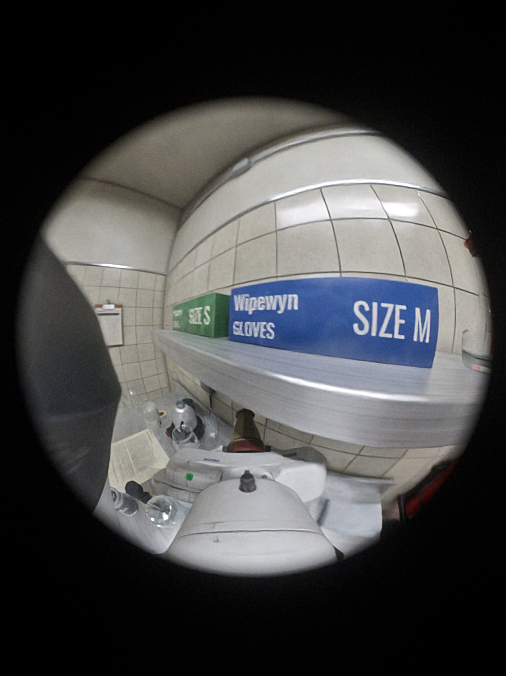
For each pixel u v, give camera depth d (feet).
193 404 1.791
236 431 0.595
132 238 1.562
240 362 0.219
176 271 2.206
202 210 1.620
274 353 0.295
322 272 0.702
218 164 1.012
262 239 0.934
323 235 0.631
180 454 0.299
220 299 0.514
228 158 0.876
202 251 1.531
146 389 2.475
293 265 0.810
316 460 0.249
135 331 2.232
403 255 0.311
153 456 0.766
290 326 0.321
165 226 2.183
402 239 0.275
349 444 0.581
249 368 0.199
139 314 2.281
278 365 0.209
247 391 0.203
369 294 0.193
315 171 0.441
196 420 1.424
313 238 0.681
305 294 0.288
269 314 0.355
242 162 0.760
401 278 0.364
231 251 1.169
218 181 1.333
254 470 0.239
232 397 0.229
